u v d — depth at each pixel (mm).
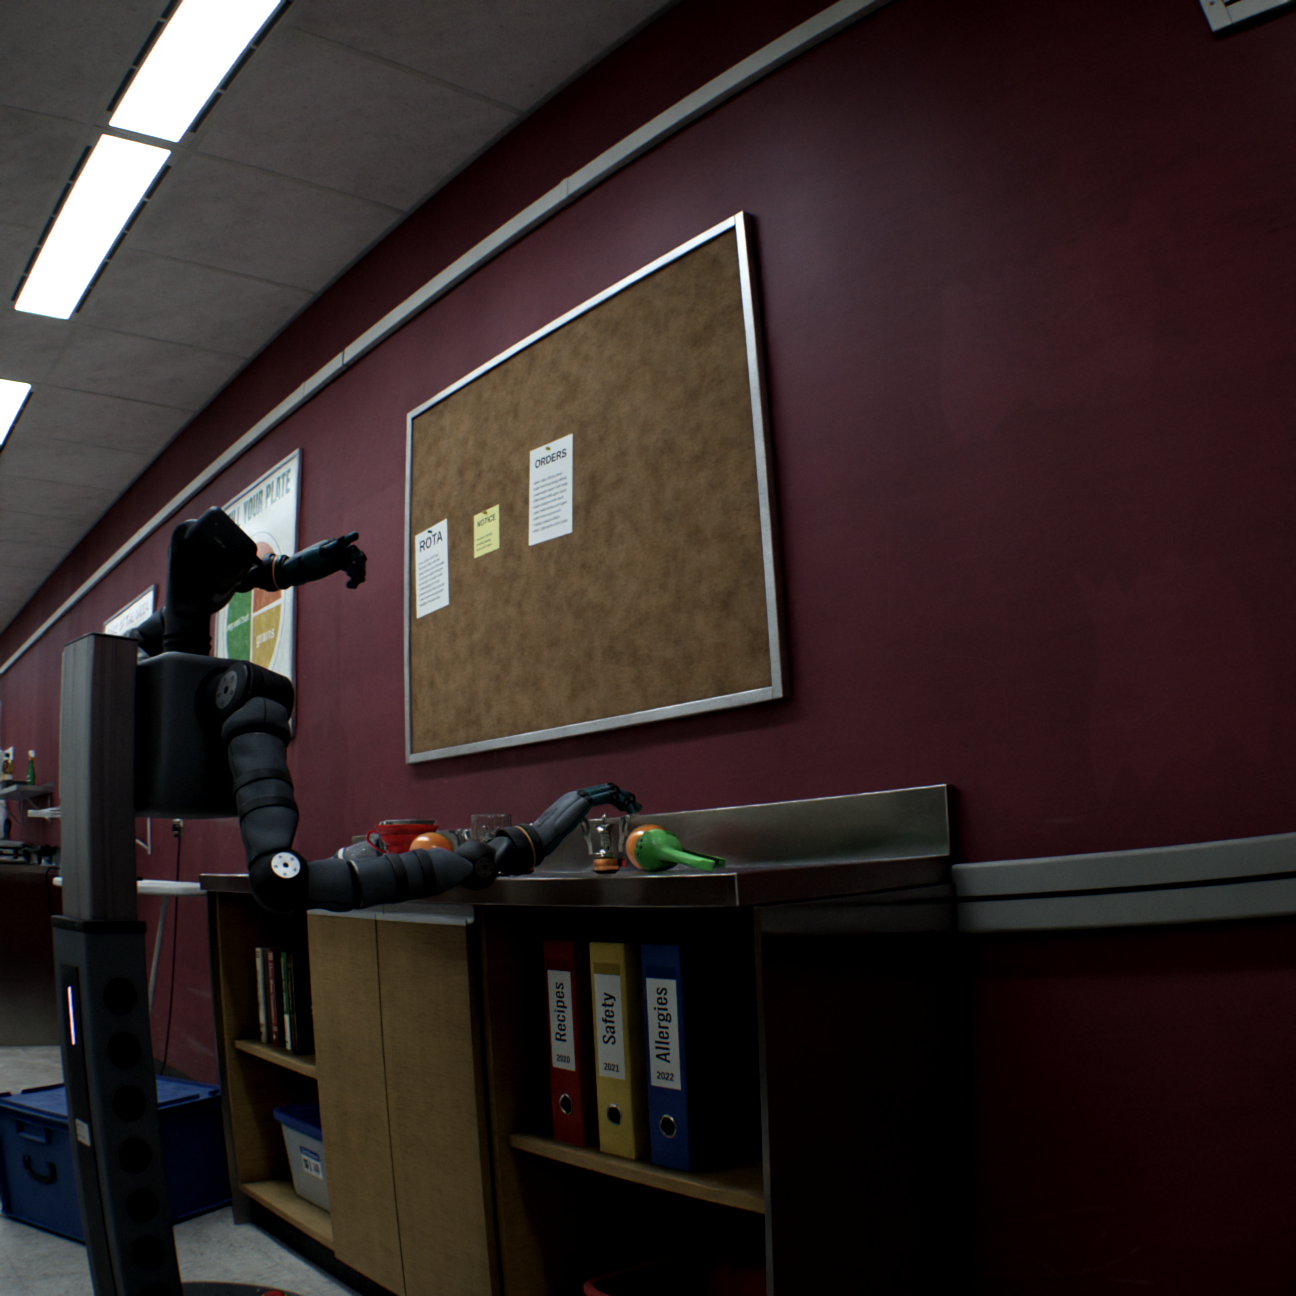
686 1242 1831
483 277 2691
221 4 2067
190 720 1441
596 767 2181
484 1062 1672
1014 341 1560
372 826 2837
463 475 2623
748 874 1272
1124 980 1339
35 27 1984
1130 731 1379
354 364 3196
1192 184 1340
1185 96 1344
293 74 2354
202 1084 2721
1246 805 1244
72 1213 2140
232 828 3596
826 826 1717
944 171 1671
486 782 2458
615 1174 1453
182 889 2843
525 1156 1657
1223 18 1275
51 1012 4788
